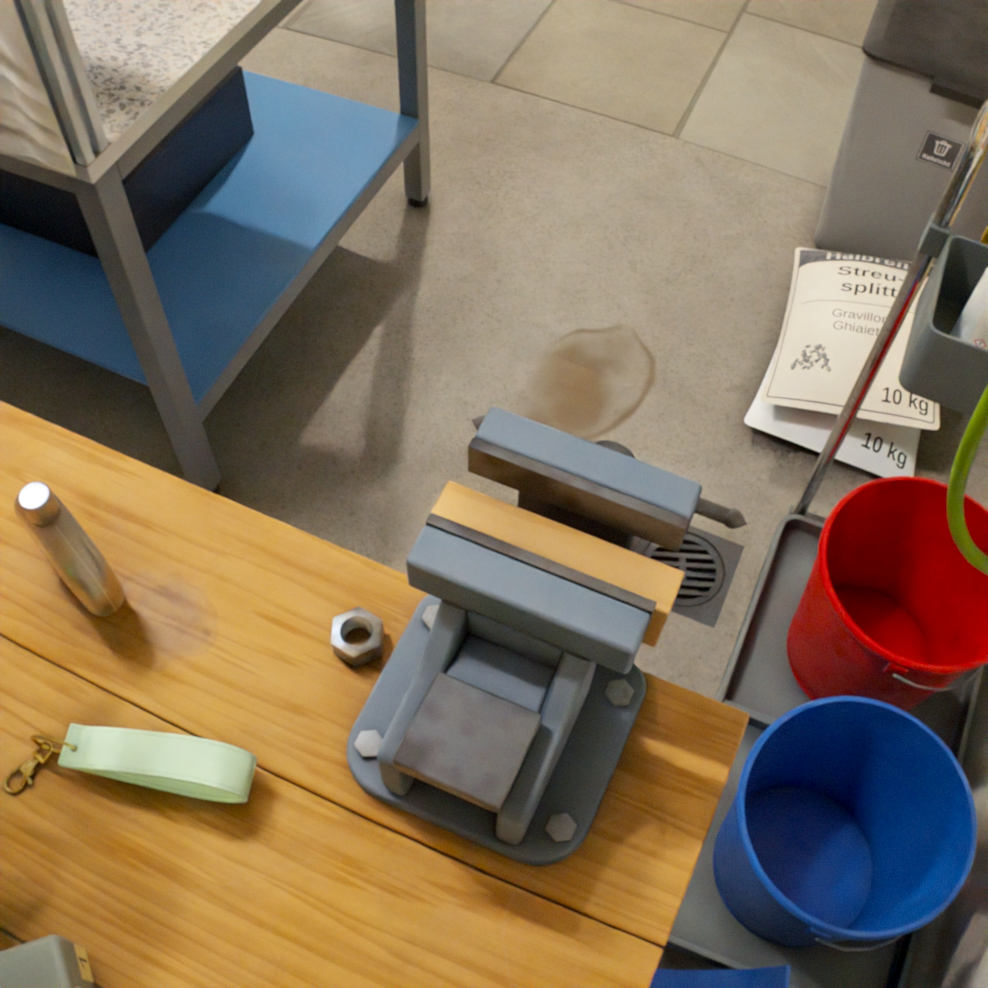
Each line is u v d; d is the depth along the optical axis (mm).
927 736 1153
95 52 1211
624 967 560
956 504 997
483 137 2223
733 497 1758
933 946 1298
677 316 1964
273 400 1845
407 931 569
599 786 601
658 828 602
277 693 642
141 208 1650
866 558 1476
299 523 1717
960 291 1120
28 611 666
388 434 1811
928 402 1665
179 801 604
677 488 565
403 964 559
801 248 1947
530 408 1845
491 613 546
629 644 517
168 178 1685
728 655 1608
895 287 1765
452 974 557
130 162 1181
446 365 1891
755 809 1361
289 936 565
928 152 1762
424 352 1906
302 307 1959
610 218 2098
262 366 1885
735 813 1152
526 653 563
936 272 1058
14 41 944
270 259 1709
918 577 1461
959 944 1208
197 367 1589
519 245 2052
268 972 554
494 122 2251
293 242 1730
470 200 2117
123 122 1138
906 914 1117
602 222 2092
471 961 561
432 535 547
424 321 1945
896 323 1204
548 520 583
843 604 1522
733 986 1143
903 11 1698
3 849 584
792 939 1198
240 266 1700
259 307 1654
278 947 562
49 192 1608
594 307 1971
